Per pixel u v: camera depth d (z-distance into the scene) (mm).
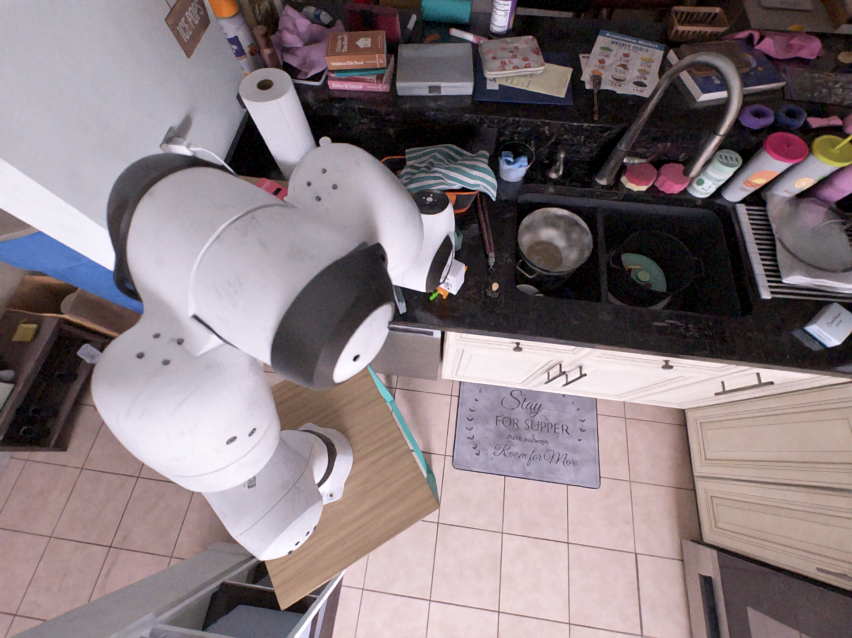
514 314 921
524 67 1017
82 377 1728
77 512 1588
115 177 702
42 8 554
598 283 1042
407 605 1440
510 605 1434
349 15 1046
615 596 1440
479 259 985
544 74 1029
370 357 236
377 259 242
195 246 199
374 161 271
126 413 200
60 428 1648
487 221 1006
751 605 1129
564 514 1552
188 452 234
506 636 1397
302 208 248
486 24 1130
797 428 1084
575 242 1162
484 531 1533
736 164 946
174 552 1524
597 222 1108
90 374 1827
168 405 205
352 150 264
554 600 1438
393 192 285
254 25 1004
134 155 737
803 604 979
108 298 1430
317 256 209
